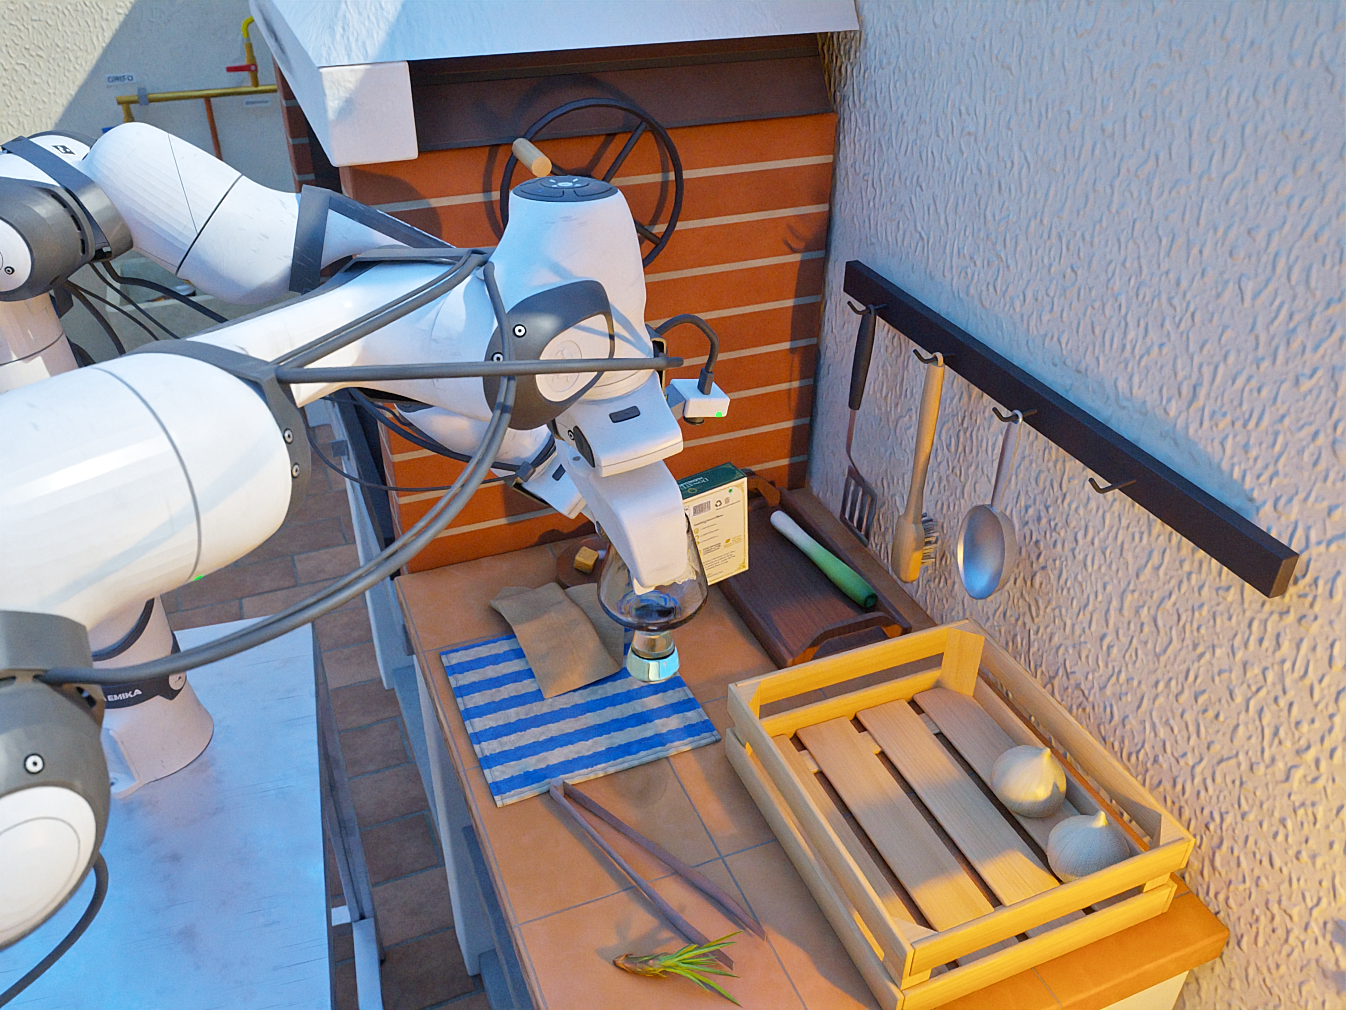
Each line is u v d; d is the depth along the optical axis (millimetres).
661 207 1338
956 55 1150
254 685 1437
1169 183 928
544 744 1202
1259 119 836
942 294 1259
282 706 1405
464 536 1469
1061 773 1100
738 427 1554
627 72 1257
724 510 1230
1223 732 996
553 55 1229
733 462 1582
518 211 708
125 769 1284
